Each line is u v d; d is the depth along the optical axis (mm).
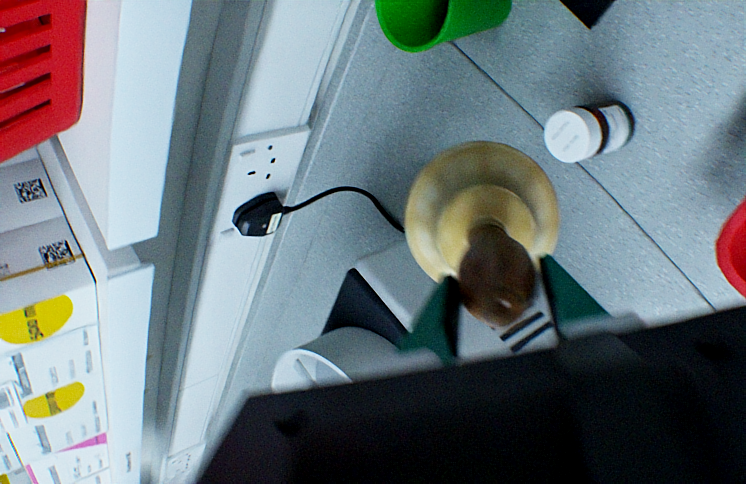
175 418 979
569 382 69
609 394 65
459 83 556
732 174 382
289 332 969
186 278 676
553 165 502
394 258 485
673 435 55
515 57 499
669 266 441
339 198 758
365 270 468
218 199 571
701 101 385
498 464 65
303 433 78
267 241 801
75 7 192
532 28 477
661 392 64
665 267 444
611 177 461
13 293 276
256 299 892
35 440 369
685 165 409
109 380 353
